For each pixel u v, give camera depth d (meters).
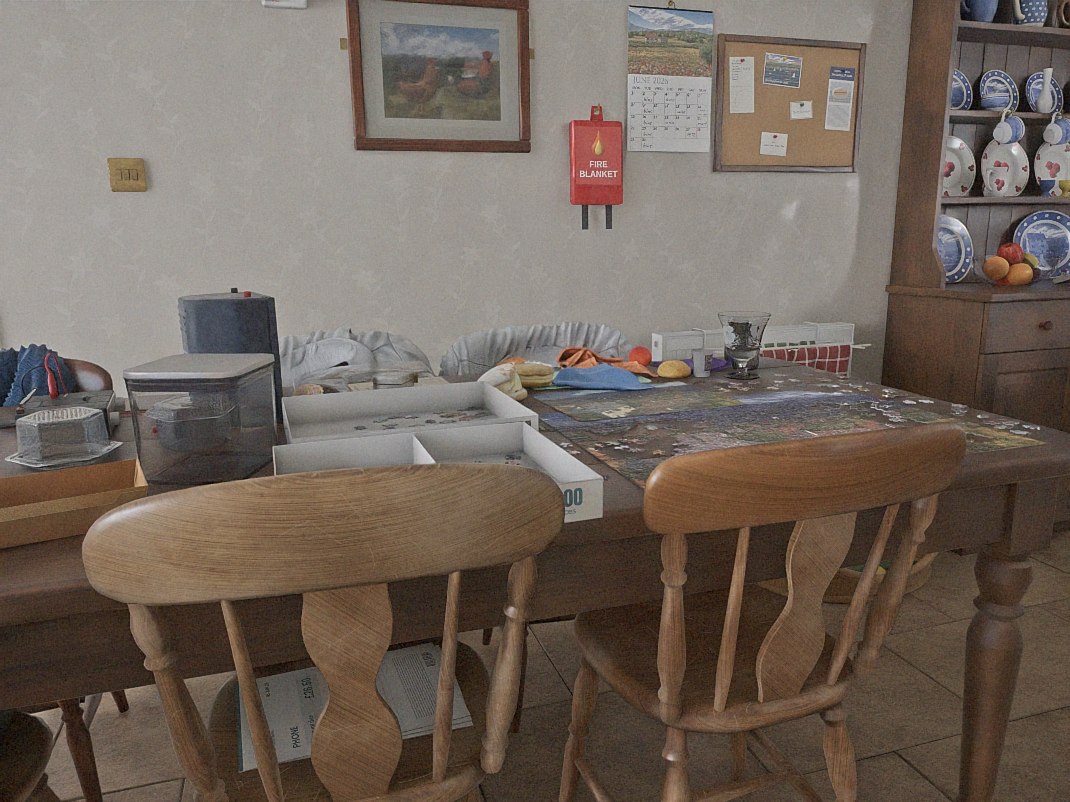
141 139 2.065
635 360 1.911
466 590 0.990
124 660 0.879
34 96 1.975
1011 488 1.241
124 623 0.871
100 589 0.751
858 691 1.890
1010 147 2.868
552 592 1.028
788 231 2.713
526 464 1.145
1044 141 2.928
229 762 0.989
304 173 2.203
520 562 0.859
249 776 0.965
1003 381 2.550
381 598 0.797
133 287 2.130
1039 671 1.962
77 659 0.863
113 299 2.121
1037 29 2.615
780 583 2.376
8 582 0.786
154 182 2.094
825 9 2.586
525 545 0.840
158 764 1.666
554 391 1.666
